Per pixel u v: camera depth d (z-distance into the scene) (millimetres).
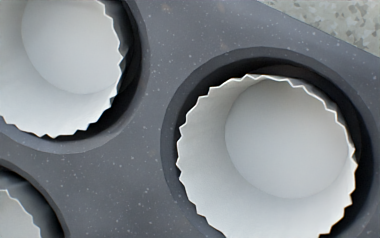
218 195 375
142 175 376
